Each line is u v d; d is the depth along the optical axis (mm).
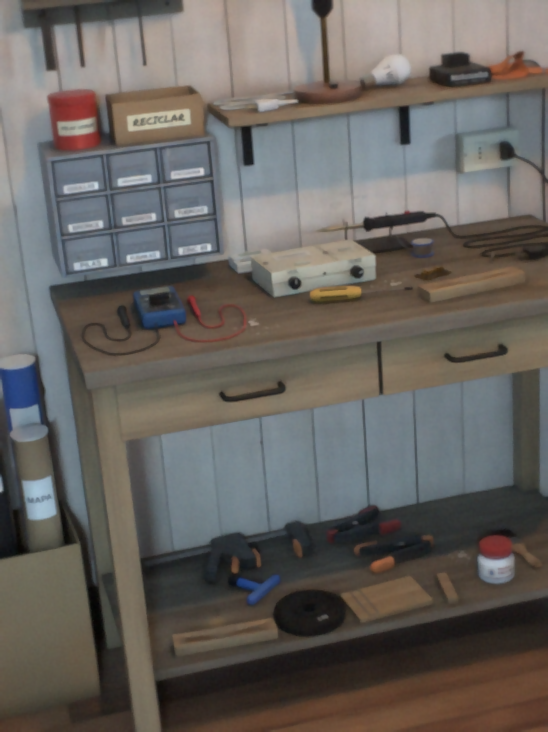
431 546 2724
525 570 2620
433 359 2299
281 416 2792
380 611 2503
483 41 2632
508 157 2647
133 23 2446
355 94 2451
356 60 2578
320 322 2254
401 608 2508
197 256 2464
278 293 2390
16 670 2564
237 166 2587
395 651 2709
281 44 2530
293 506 2872
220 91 2529
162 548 2823
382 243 2640
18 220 2511
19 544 2696
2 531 2489
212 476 2797
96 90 2469
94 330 2302
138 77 2481
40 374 2624
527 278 2390
